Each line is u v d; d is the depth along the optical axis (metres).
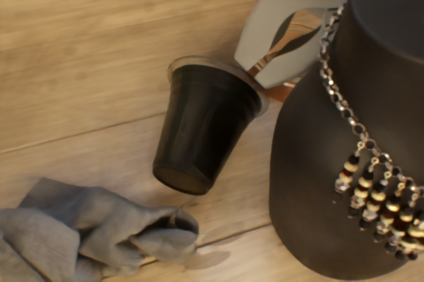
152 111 0.574
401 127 0.350
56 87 0.583
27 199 0.484
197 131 0.480
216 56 0.630
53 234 0.418
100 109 0.570
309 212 0.410
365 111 0.352
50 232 0.418
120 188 0.515
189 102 0.490
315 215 0.407
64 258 0.412
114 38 0.634
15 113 0.558
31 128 0.549
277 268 0.480
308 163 0.382
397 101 0.338
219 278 0.470
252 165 0.543
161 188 0.519
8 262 0.403
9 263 0.403
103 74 0.599
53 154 0.532
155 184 0.521
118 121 0.563
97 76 0.597
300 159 0.386
